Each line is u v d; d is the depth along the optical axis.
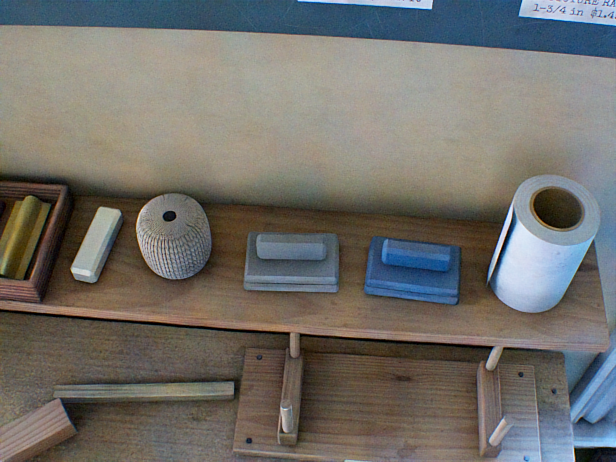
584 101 0.695
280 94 0.723
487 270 0.817
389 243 0.774
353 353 1.058
